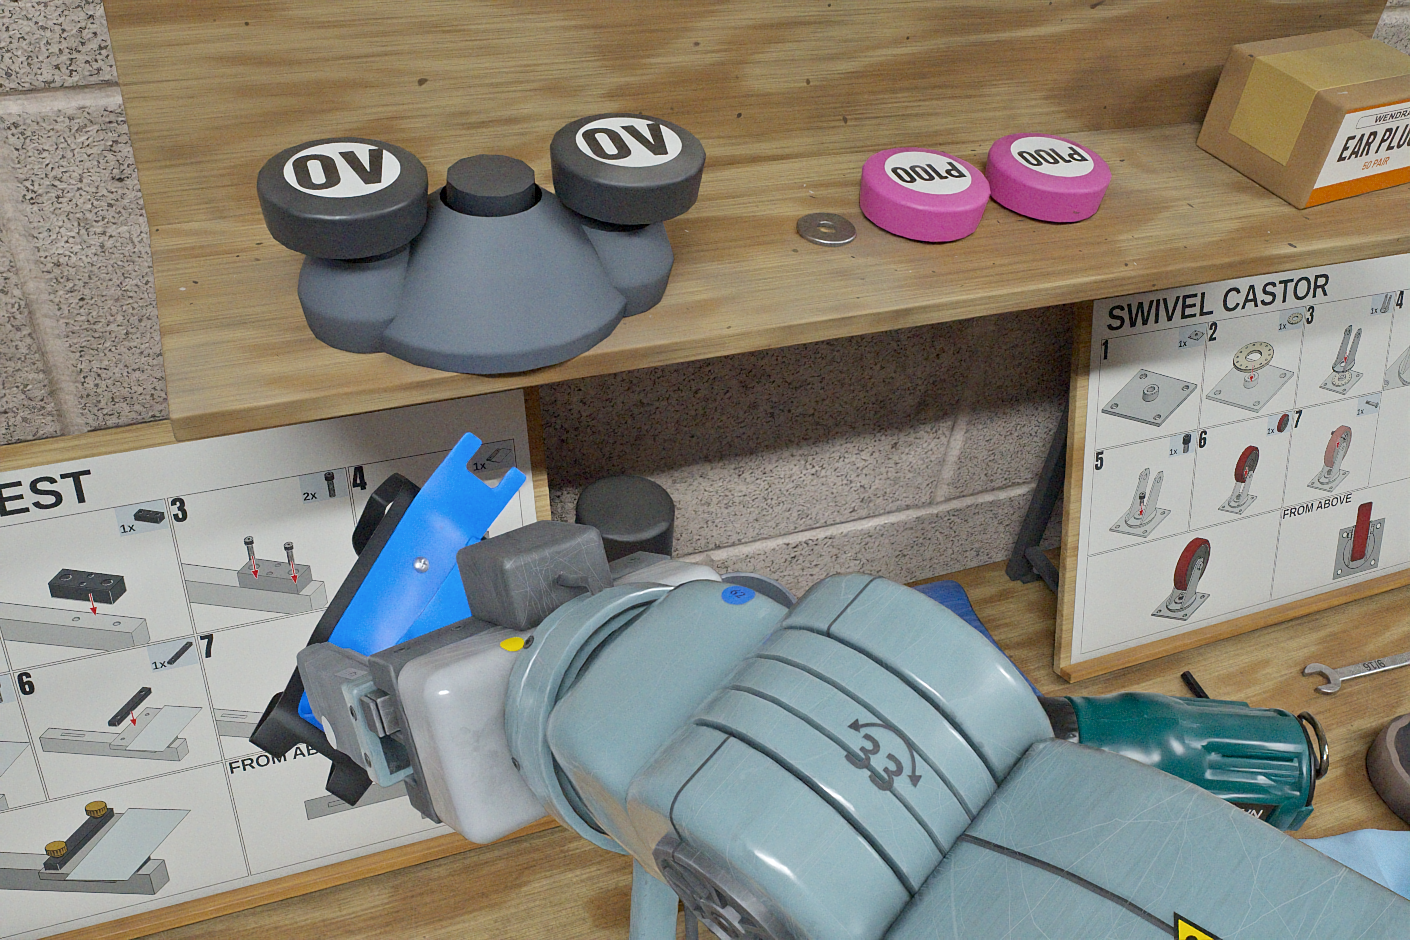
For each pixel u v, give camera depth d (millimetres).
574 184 554
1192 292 930
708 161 721
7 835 723
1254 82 758
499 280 544
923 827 233
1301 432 1020
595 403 826
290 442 714
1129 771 225
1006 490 1064
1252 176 778
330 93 613
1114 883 208
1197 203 750
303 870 803
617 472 874
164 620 719
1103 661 1004
